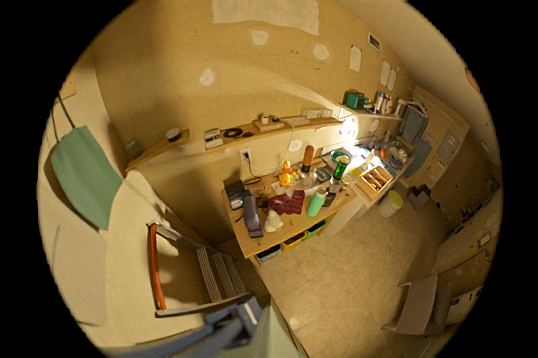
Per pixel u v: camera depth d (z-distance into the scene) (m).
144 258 0.348
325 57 0.482
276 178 0.992
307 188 0.927
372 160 1.125
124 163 0.372
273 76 0.512
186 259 0.724
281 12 0.219
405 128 1.403
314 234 1.512
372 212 1.769
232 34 0.276
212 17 0.170
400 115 1.375
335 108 0.823
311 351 0.662
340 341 0.687
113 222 0.243
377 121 1.188
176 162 0.612
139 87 0.250
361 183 0.878
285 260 1.416
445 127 0.708
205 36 0.238
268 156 0.908
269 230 0.706
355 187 0.919
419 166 1.590
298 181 0.970
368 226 1.622
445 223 1.301
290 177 0.892
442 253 0.813
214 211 1.056
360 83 0.696
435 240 1.165
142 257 0.338
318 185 0.946
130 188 0.400
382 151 1.183
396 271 1.102
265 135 0.582
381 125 1.302
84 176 0.107
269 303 0.580
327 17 0.242
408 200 1.874
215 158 0.727
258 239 0.700
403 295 0.828
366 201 0.832
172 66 0.277
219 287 1.004
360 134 1.224
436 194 1.685
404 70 0.616
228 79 0.445
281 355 0.120
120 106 0.240
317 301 1.078
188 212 0.916
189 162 0.657
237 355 0.098
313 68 0.531
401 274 1.047
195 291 0.603
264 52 0.395
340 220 1.203
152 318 0.191
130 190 0.398
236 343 0.144
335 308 0.991
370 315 0.820
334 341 0.705
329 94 0.709
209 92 0.453
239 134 0.572
